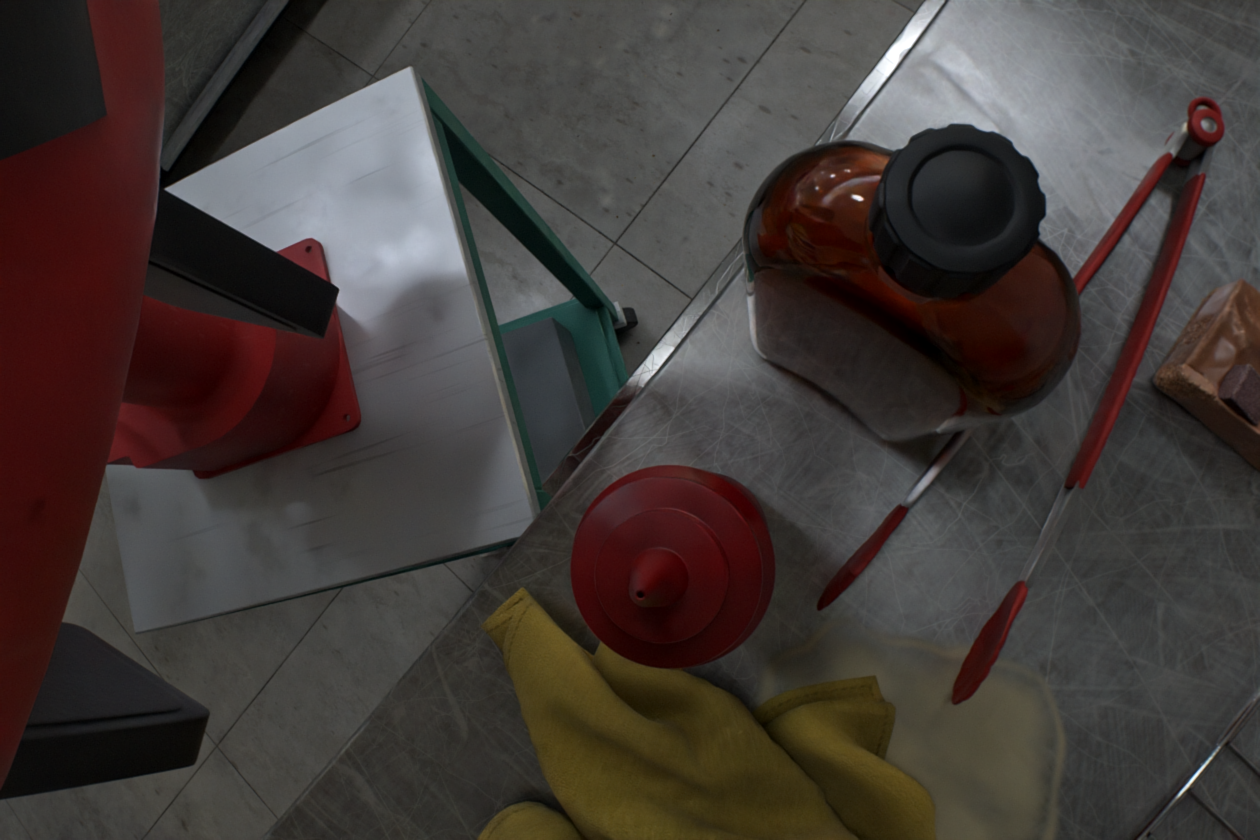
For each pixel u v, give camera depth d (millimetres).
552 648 347
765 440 346
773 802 316
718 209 1241
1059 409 303
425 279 480
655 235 1274
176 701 59
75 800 1604
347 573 480
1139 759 275
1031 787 291
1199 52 287
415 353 478
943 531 316
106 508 1635
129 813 1547
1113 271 298
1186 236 268
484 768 377
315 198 515
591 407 1052
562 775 343
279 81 1579
